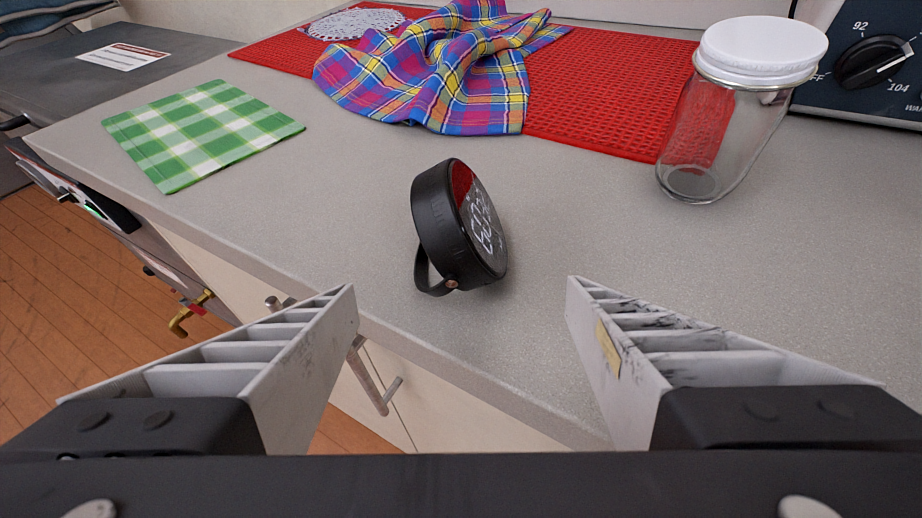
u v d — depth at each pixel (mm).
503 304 232
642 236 263
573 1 570
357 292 246
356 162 352
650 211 279
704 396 64
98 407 69
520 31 498
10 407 1185
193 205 324
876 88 305
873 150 311
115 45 878
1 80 768
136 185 351
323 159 360
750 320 213
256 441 73
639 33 526
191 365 83
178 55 798
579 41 513
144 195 339
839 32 295
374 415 734
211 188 339
